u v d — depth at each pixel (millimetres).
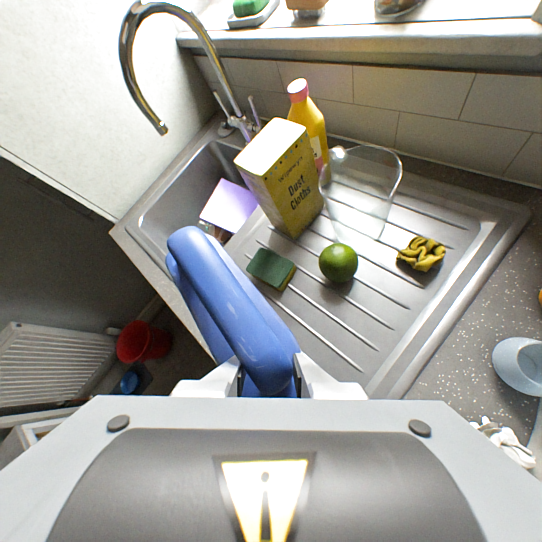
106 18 546
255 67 572
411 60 362
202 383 100
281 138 357
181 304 563
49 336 1237
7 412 1379
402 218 449
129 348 1541
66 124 591
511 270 354
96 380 1709
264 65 548
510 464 58
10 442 824
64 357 1361
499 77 308
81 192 685
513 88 308
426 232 424
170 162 819
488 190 408
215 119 818
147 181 798
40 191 651
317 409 79
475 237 392
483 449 63
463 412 315
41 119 557
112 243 1295
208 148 791
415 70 363
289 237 517
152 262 658
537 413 290
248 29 507
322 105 533
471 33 280
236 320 133
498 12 276
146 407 79
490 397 311
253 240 561
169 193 782
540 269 342
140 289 1584
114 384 1687
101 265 1316
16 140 547
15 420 1357
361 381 374
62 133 594
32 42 493
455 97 358
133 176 760
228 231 728
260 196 419
